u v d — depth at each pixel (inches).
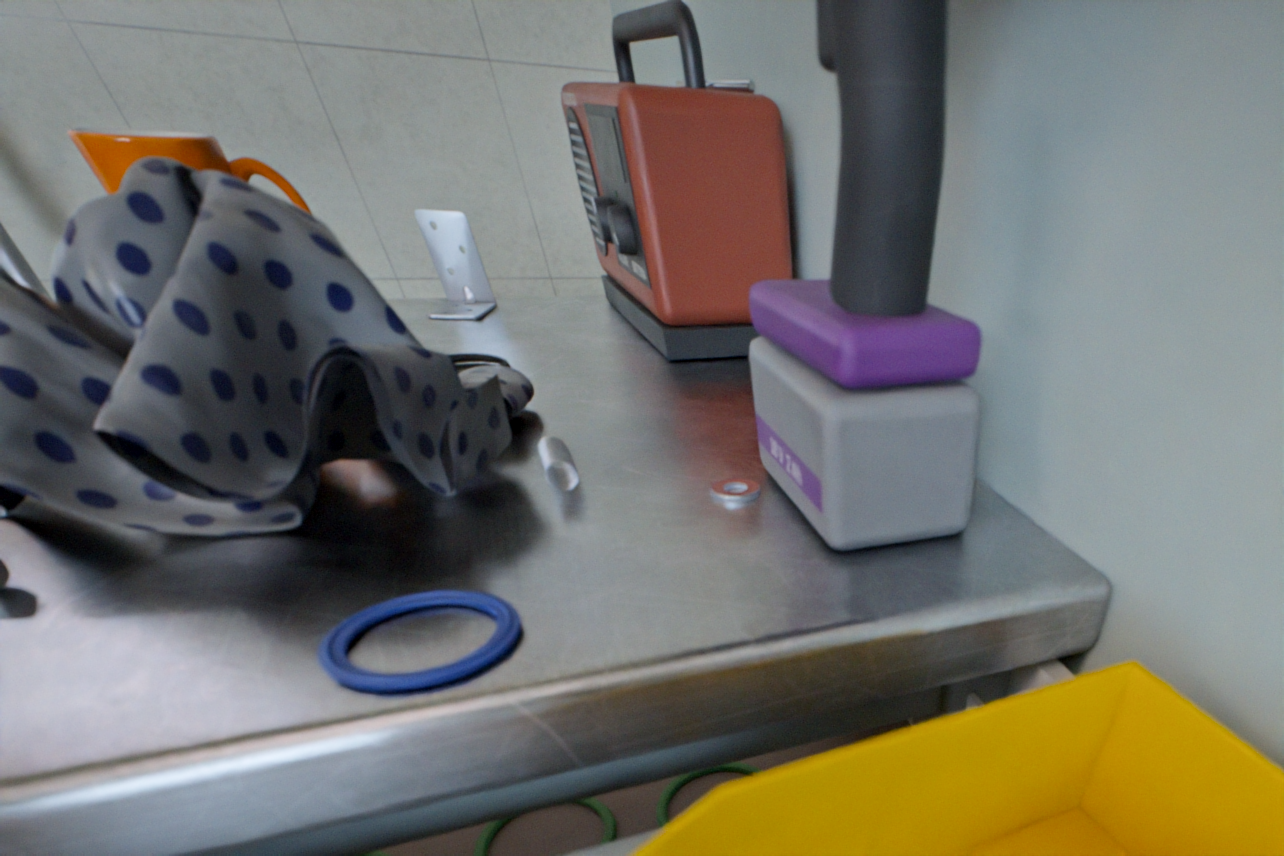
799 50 15.75
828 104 15.26
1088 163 9.28
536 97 31.43
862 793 6.97
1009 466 13.01
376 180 31.20
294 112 28.91
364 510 11.19
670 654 8.80
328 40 27.99
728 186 16.58
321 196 30.86
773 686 9.54
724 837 6.38
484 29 29.44
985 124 10.88
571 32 30.50
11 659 7.93
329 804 7.98
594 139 17.50
